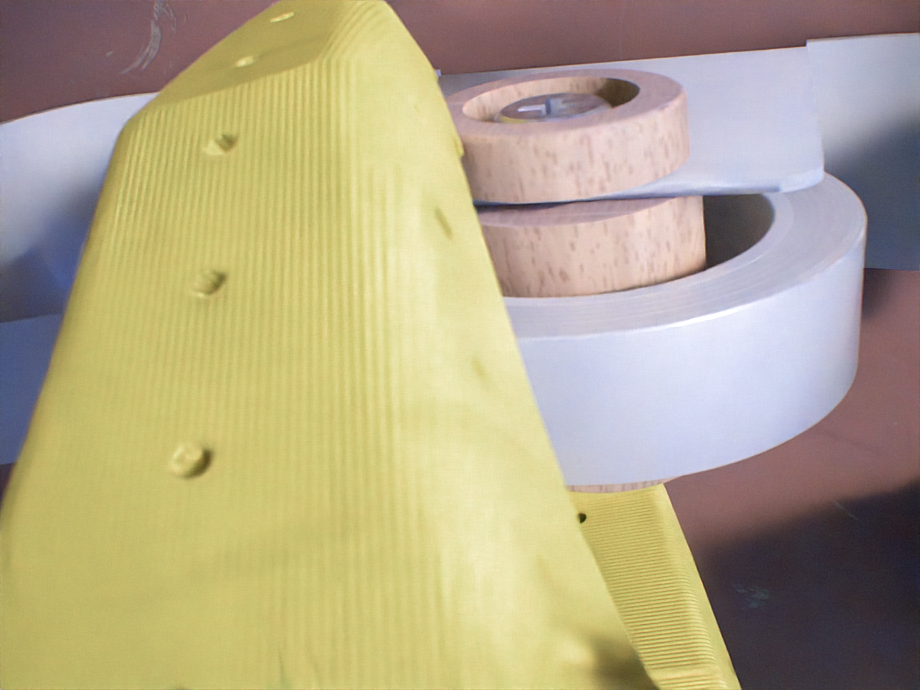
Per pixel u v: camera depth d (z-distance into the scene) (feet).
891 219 0.319
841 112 0.300
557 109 0.224
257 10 0.323
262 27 0.199
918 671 0.490
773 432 0.221
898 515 0.421
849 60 0.289
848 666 0.498
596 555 0.277
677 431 0.211
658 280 0.219
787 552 0.450
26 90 0.362
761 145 0.219
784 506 0.430
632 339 0.194
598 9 0.302
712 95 0.256
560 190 0.202
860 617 0.471
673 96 0.205
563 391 0.203
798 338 0.208
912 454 0.396
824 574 0.455
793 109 0.237
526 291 0.219
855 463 0.406
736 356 0.202
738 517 0.441
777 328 0.203
